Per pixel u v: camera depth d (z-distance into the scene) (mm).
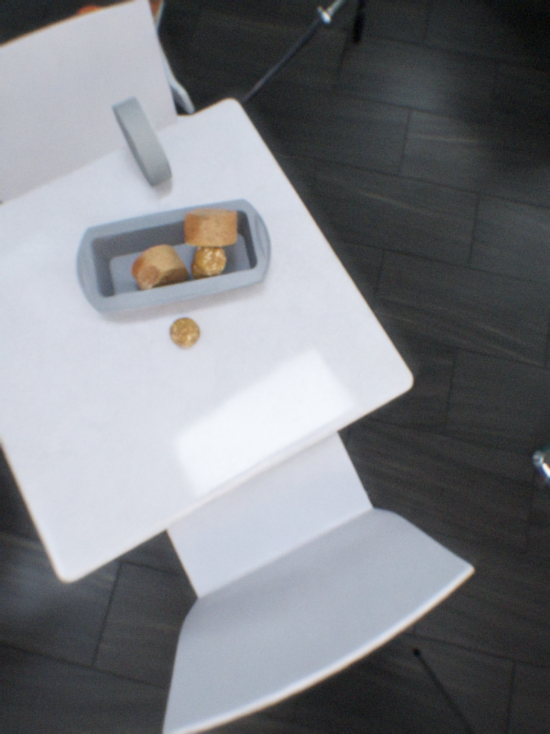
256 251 584
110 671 1214
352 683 1211
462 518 1303
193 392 604
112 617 1243
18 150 816
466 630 1240
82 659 1220
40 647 1226
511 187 1533
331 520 886
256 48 1650
